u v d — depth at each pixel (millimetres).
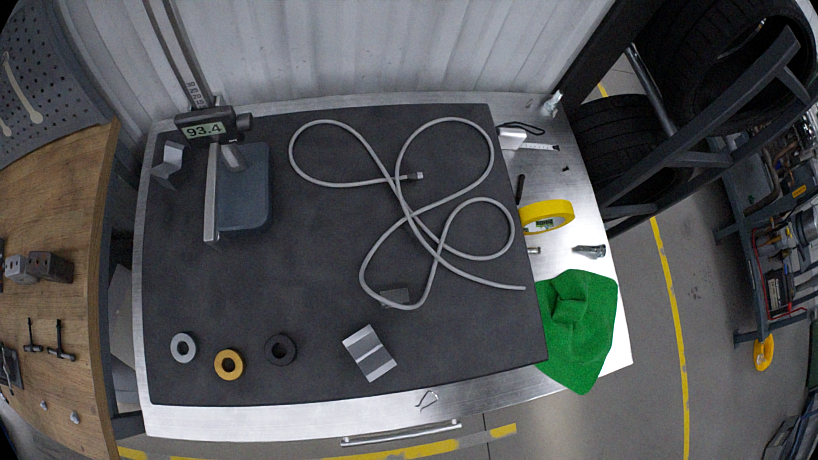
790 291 1277
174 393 406
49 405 341
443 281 519
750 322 1679
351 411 521
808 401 1545
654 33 587
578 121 1029
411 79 737
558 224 624
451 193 565
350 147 565
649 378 1463
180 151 475
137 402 947
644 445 1347
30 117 380
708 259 1752
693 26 462
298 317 473
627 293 1587
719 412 1446
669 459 1328
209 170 372
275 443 1172
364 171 555
